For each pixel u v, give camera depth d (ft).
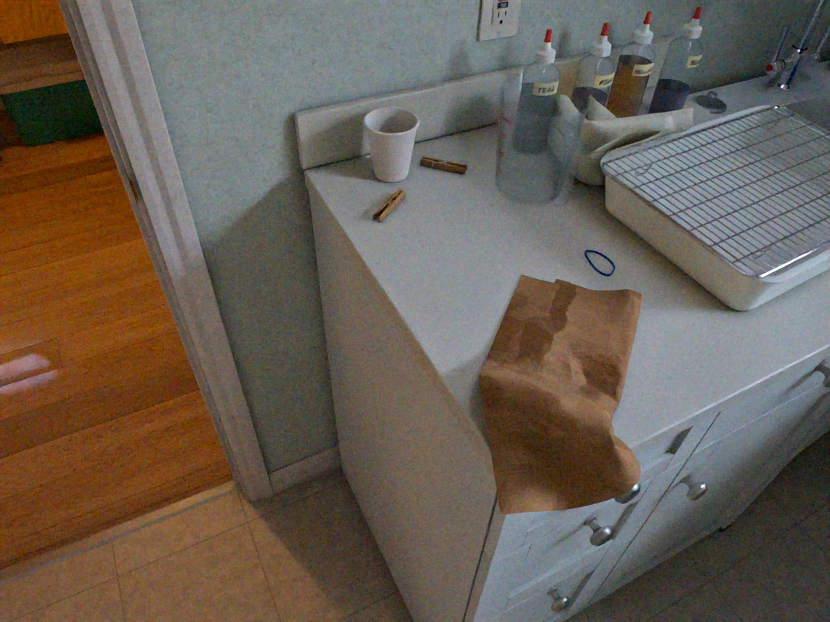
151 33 2.359
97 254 6.971
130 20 2.249
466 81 3.131
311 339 3.984
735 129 3.105
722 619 4.346
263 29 2.548
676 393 2.121
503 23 3.048
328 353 4.033
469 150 3.207
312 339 3.989
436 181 2.996
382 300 2.494
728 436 2.765
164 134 2.596
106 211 7.542
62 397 5.566
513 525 2.153
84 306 6.385
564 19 3.222
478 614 2.803
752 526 4.853
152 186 2.749
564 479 1.841
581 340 2.221
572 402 1.828
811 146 3.012
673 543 4.174
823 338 2.322
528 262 2.589
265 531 4.736
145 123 2.534
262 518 4.810
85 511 4.802
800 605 4.420
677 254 2.540
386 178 2.955
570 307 2.372
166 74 2.487
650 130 2.742
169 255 3.032
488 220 2.787
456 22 2.943
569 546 2.845
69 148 8.549
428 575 3.380
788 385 2.666
